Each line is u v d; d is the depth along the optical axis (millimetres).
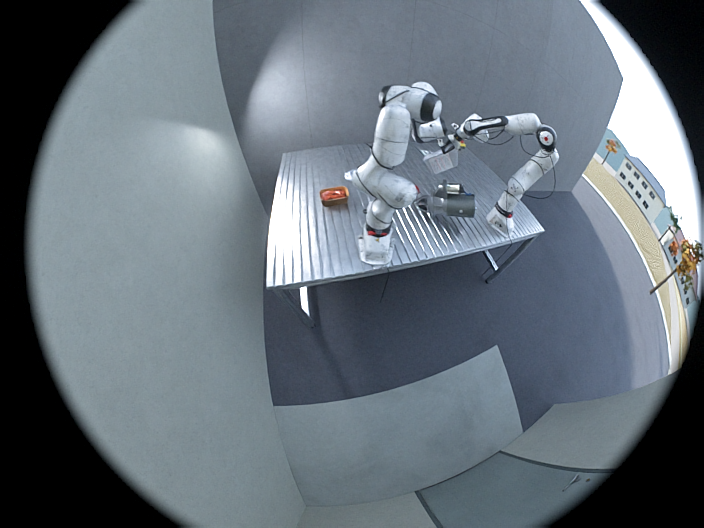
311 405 1144
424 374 1328
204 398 500
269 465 586
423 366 1370
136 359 252
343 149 1583
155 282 469
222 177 1166
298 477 693
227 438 467
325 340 1494
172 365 417
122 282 293
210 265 931
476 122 772
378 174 657
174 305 557
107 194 229
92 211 166
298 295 1727
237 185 1442
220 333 859
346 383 1283
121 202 303
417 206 1110
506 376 1227
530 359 1288
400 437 992
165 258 556
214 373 663
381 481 717
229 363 833
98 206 192
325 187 1229
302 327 1548
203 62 597
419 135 836
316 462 819
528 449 538
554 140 506
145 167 414
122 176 291
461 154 1673
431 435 983
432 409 1131
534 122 562
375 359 1413
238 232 1400
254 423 756
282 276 838
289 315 1605
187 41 340
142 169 397
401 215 1092
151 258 466
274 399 1140
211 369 655
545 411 880
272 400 1131
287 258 897
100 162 166
